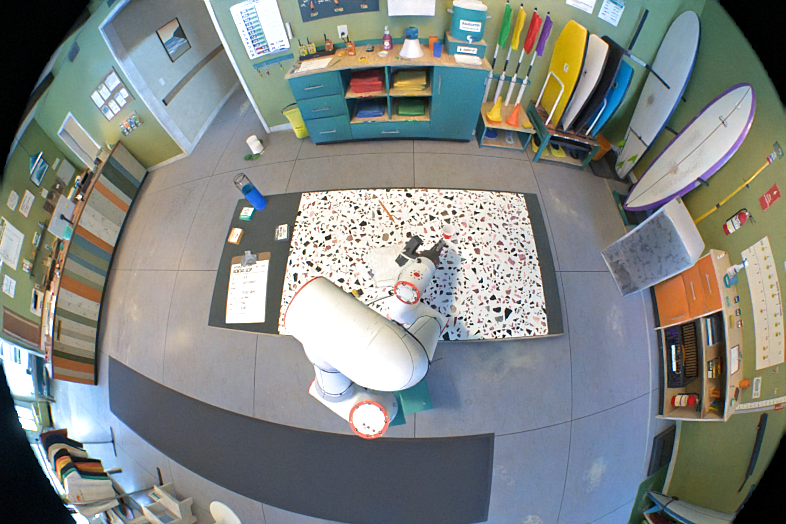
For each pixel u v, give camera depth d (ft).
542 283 3.121
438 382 5.104
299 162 7.358
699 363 3.634
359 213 3.523
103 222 5.576
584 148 6.283
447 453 4.511
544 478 4.085
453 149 7.391
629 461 3.816
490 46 5.058
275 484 4.115
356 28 4.668
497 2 3.636
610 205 6.721
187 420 4.506
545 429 4.570
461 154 7.312
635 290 4.981
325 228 3.451
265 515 3.706
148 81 4.181
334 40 4.967
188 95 6.846
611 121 6.500
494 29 4.488
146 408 4.419
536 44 4.635
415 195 3.615
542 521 3.557
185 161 8.042
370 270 3.184
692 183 3.509
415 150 7.377
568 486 3.889
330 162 7.287
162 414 4.447
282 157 7.499
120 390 4.456
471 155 7.300
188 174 7.677
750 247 1.878
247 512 3.663
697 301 3.457
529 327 2.922
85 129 3.368
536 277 3.150
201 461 4.090
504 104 6.856
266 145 7.807
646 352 4.968
